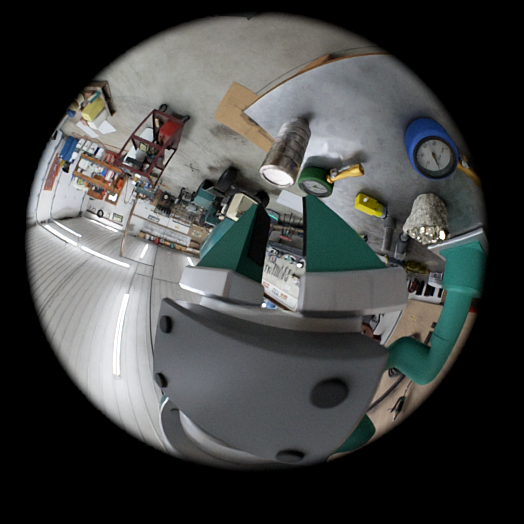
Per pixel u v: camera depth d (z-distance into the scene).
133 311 1.950
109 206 4.802
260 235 0.065
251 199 1.977
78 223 2.448
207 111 0.813
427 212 0.062
